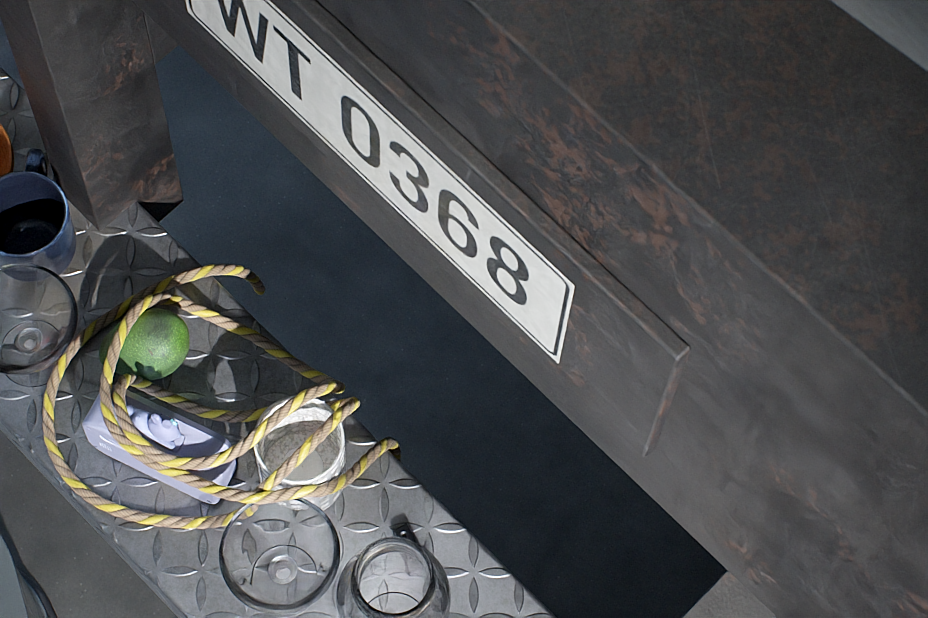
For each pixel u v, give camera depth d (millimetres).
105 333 1974
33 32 1671
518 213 1242
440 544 1909
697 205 1080
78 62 1746
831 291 1064
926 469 1084
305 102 1400
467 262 1372
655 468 1409
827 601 1332
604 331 1268
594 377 1339
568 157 1160
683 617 1430
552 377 1443
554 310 1308
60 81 1745
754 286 1090
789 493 1254
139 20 1776
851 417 1110
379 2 1215
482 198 1271
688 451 1337
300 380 1963
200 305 1963
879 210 1082
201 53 1548
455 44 1172
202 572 1893
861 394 1081
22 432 1936
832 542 1255
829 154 1092
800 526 1277
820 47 1116
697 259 1122
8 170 1991
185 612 1880
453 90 1221
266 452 1924
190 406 1938
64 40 1703
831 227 1077
